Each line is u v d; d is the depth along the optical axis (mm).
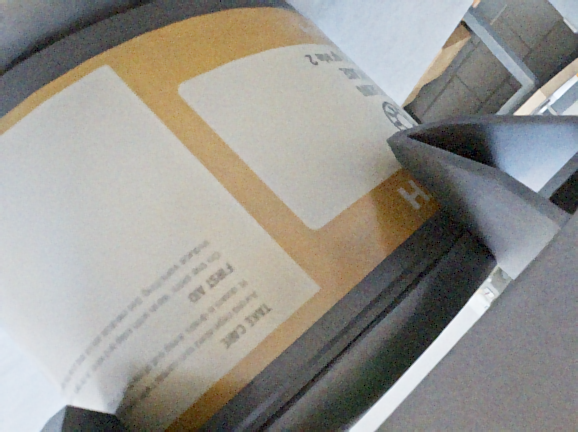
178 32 89
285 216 84
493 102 2515
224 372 77
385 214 92
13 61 81
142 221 78
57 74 80
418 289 86
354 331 81
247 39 96
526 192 64
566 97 2247
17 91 79
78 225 77
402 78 265
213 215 80
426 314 85
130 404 80
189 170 81
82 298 78
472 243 97
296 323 80
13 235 78
